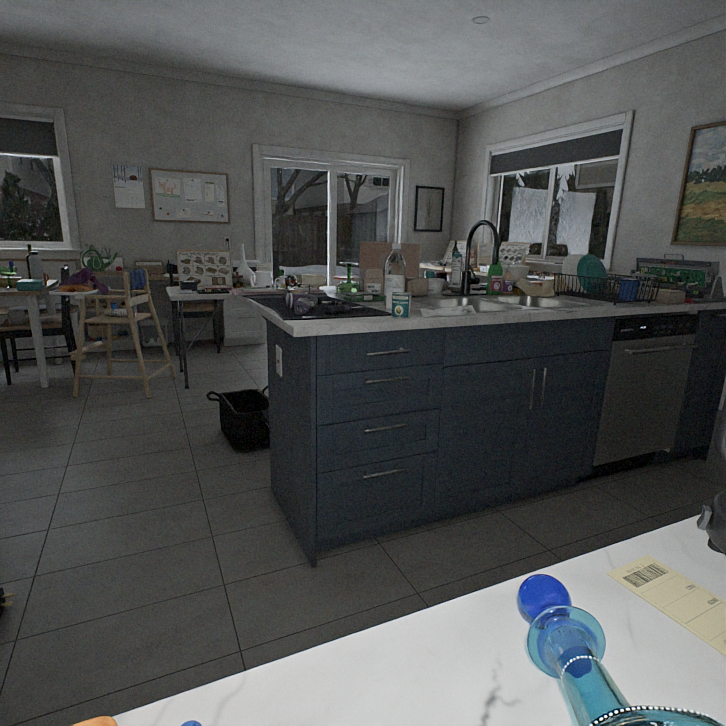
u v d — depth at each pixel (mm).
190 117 4930
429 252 6478
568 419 2204
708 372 2580
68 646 1434
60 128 4499
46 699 1271
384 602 1637
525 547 1948
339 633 1505
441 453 1924
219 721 290
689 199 3688
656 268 2668
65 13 3573
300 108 5353
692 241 3694
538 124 4991
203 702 302
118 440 2837
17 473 2432
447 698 309
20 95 4334
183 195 5070
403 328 1681
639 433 2437
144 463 2567
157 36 3955
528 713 300
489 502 2214
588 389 2212
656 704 308
